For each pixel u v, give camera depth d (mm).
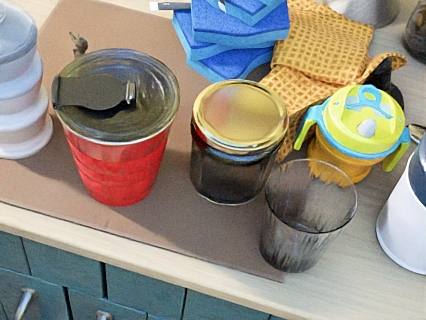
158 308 799
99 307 852
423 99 833
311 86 803
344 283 687
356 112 686
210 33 758
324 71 792
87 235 693
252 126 640
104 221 699
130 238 691
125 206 711
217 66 793
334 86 804
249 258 689
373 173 765
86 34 841
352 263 700
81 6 867
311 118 699
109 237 694
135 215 706
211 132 631
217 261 685
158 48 838
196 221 708
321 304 672
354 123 678
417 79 850
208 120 640
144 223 702
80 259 750
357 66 791
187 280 678
